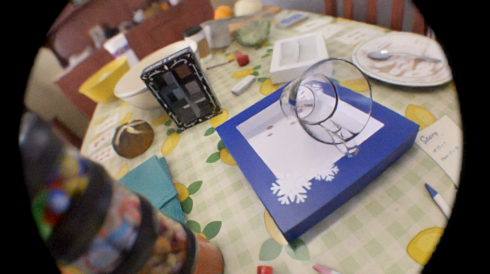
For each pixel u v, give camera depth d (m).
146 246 0.112
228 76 0.505
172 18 1.679
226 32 0.627
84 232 0.081
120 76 0.631
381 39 0.367
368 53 0.351
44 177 0.068
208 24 0.618
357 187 0.199
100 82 0.587
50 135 0.076
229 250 0.218
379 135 0.208
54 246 0.070
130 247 0.105
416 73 0.285
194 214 0.266
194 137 0.381
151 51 1.773
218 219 0.249
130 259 0.104
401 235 0.167
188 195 0.291
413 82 0.262
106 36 1.565
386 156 0.192
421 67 0.289
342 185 0.189
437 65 0.278
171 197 0.271
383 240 0.172
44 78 1.801
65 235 0.074
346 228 0.192
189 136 0.389
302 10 1.045
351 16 0.625
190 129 0.404
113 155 0.443
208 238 0.236
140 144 0.392
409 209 0.179
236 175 0.286
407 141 0.199
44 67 1.739
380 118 0.222
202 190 0.289
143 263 0.112
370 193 0.206
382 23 0.898
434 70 0.274
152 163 0.337
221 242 0.228
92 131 0.595
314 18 0.587
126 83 0.514
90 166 0.098
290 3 1.043
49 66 1.765
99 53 1.595
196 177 0.310
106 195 0.096
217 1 2.113
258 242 0.214
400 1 0.434
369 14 0.561
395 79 0.280
